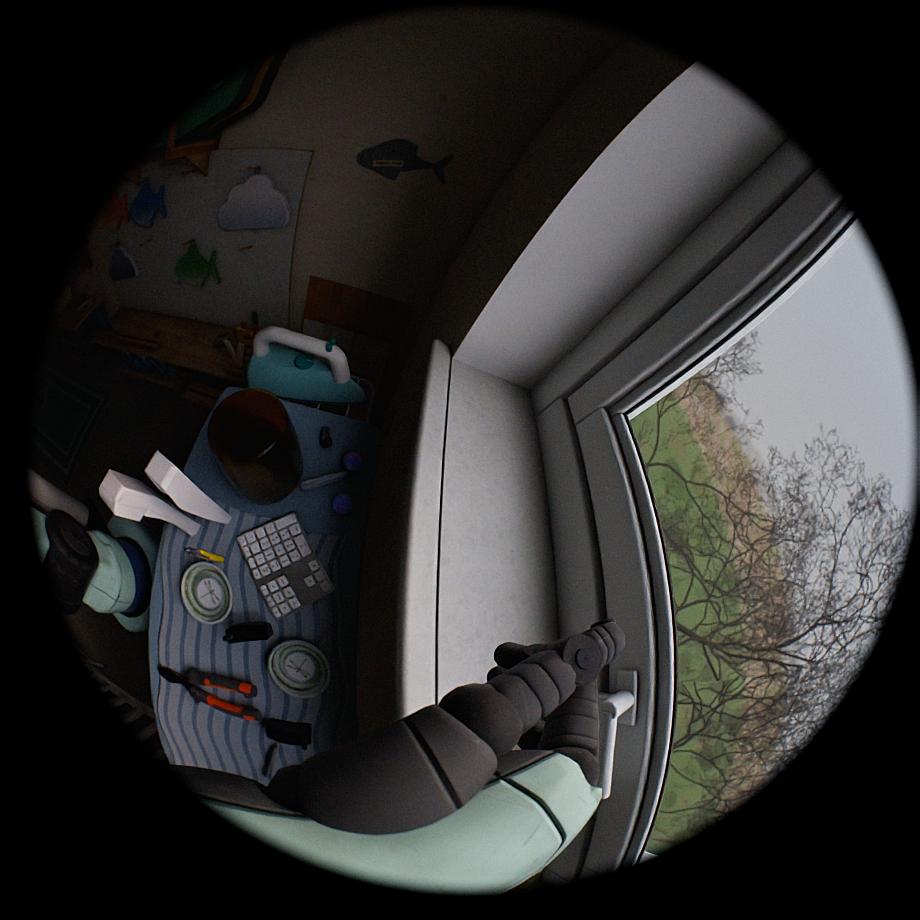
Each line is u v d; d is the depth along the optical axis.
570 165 0.178
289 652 0.242
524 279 0.272
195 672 0.132
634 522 0.223
